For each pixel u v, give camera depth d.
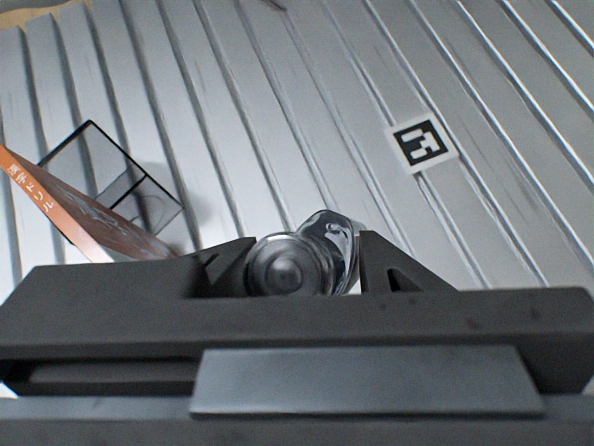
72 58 0.426
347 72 0.381
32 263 0.349
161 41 0.421
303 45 0.404
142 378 0.056
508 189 0.325
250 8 0.423
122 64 0.416
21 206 0.370
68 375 0.058
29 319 0.054
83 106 0.402
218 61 0.405
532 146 0.335
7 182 0.389
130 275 0.059
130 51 0.421
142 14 0.437
